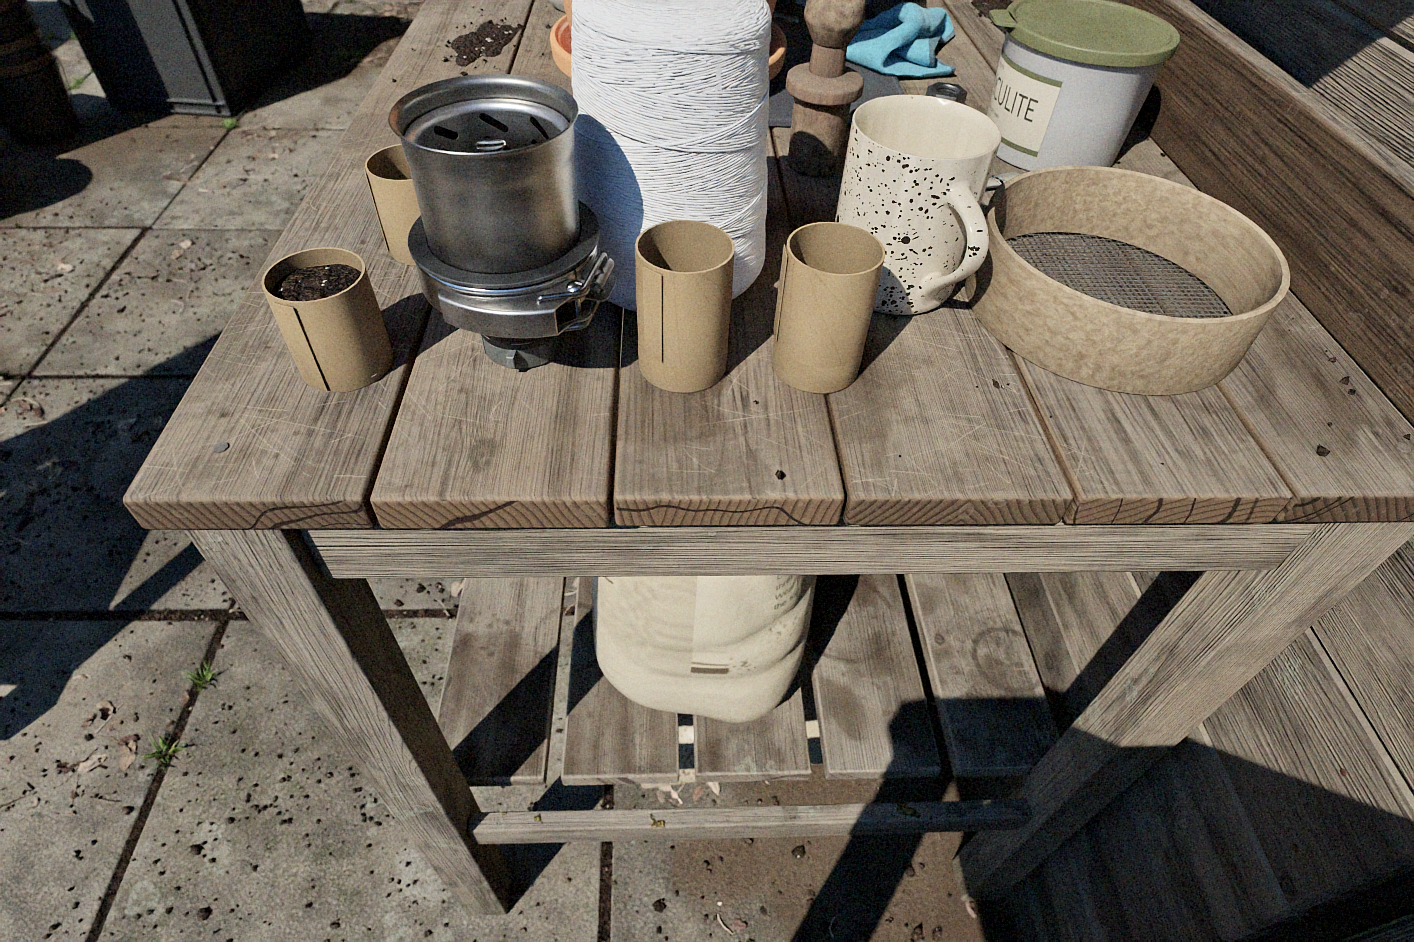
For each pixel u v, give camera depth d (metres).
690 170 0.398
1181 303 0.497
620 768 0.792
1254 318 0.412
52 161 2.181
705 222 0.420
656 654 0.731
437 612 1.258
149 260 1.874
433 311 0.469
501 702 0.834
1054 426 0.421
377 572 0.445
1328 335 0.486
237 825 1.024
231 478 0.375
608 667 0.787
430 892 0.980
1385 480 0.403
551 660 0.871
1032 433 0.417
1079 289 0.510
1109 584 0.789
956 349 0.463
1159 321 0.405
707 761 0.800
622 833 0.784
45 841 1.000
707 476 0.388
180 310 1.747
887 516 0.393
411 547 0.429
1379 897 0.530
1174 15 0.631
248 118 2.396
